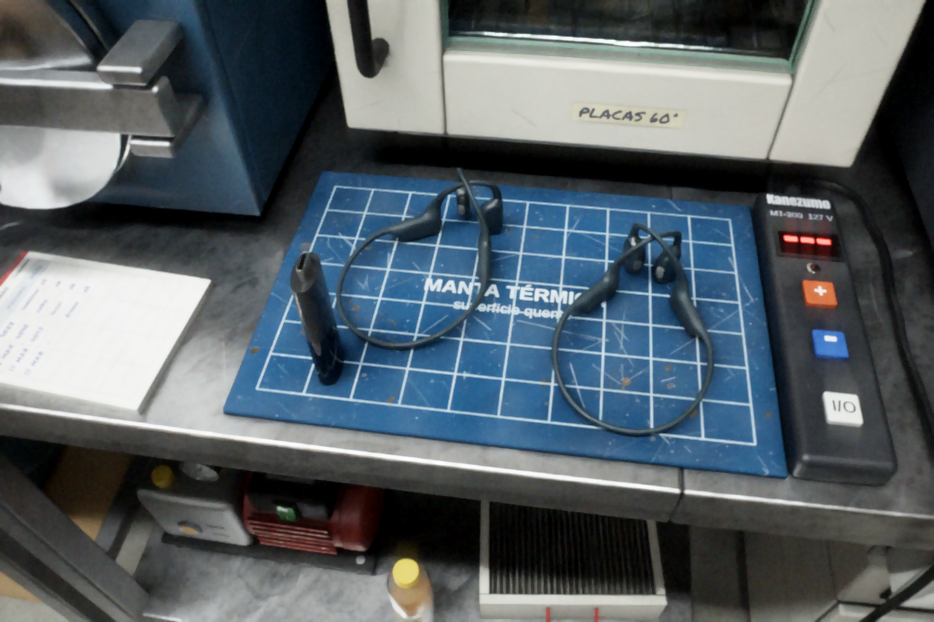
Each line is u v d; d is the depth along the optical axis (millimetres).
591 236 520
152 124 409
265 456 436
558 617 935
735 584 1172
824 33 429
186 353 466
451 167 578
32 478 1211
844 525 403
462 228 527
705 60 485
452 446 420
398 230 505
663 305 478
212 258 519
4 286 496
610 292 474
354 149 595
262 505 882
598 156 584
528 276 496
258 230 536
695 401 419
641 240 471
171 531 979
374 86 504
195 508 901
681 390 436
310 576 984
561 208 538
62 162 464
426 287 491
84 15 402
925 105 515
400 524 1030
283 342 464
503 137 522
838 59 440
